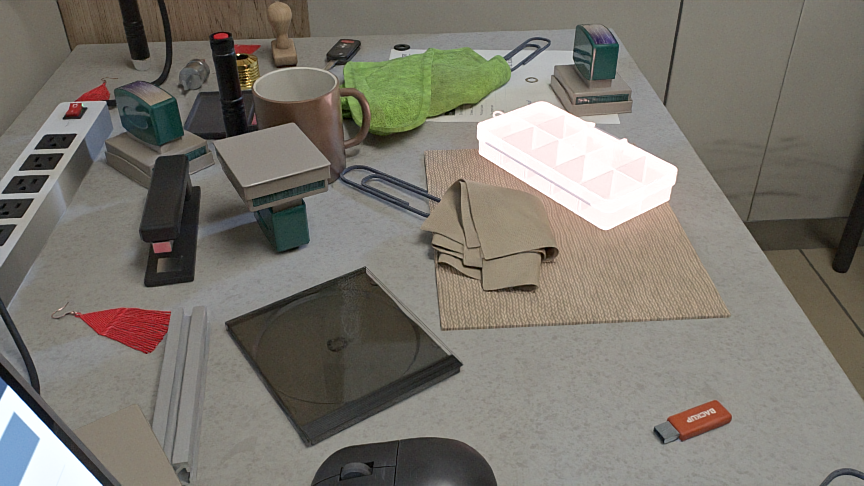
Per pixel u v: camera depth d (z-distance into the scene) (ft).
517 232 2.229
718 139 5.844
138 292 2.156
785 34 5.403
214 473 1.659
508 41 3.626
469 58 3.429
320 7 5.111
